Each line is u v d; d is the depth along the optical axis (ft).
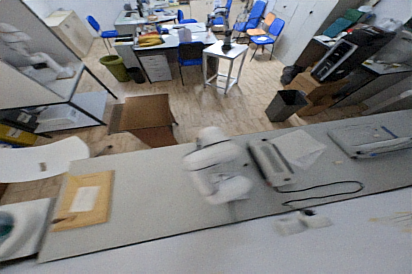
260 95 7.894
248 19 11.100
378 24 5.478
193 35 7.418
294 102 5.936
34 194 4.927
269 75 9.053
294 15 8.072
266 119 6.827
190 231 2.070
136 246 1.845
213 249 1.357
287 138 2.881
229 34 5.554
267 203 2.180
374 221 1.322
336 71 5.183
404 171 2.444
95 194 2.267
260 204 2.173
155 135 4.332
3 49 4.784
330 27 6.678
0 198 4.819
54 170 3.801
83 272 1.372
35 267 1.751
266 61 10.110
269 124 6.638
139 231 1.993
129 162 2.626
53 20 9.293
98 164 2.612
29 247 2.014
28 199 4.832
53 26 8.701
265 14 10.264
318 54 8.074
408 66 5.314
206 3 11.045
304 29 7.723
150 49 6.594
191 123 6.750
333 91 6.454
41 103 4.235
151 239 1.938
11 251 1.937
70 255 1.850
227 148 1.248
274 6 9.269
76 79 4.992
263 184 2.351
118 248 1.897
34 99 4.028
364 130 2.799
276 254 1.080
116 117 4.223
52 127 5.818
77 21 10.921
